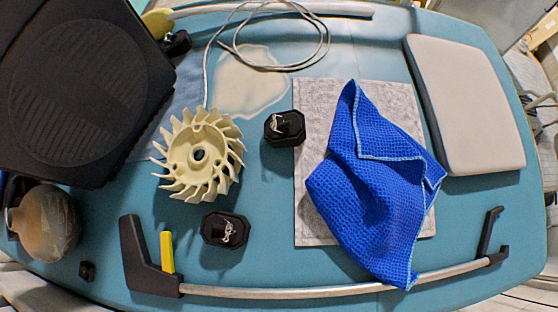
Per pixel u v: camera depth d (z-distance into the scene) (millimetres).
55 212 204
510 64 1033
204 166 266
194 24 366
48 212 194
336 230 251
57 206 210
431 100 296
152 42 227
